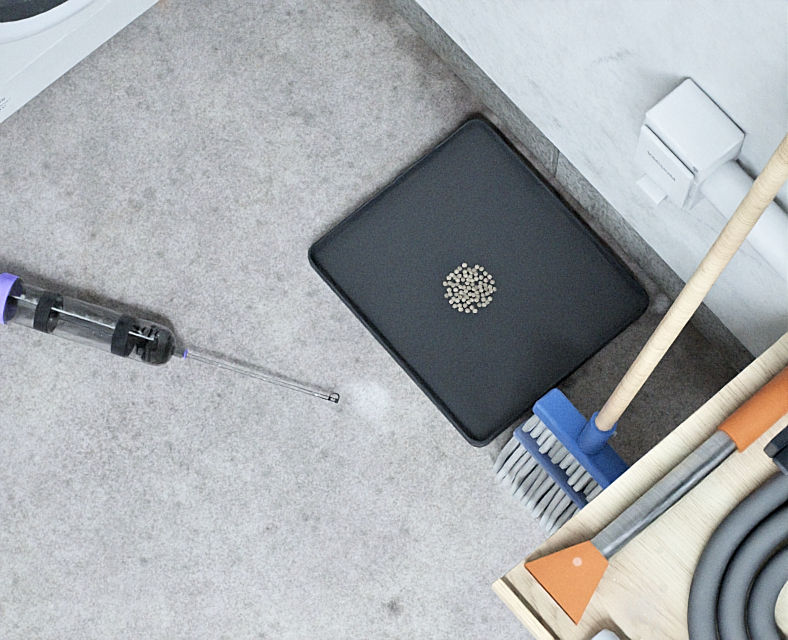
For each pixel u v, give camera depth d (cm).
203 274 258.9
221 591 246.8
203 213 261.3
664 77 197.7
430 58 266.5
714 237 220.5
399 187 260.8
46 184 263.3
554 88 231.6
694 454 202.0
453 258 257.8
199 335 256.5
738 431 201.5
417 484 249.8
